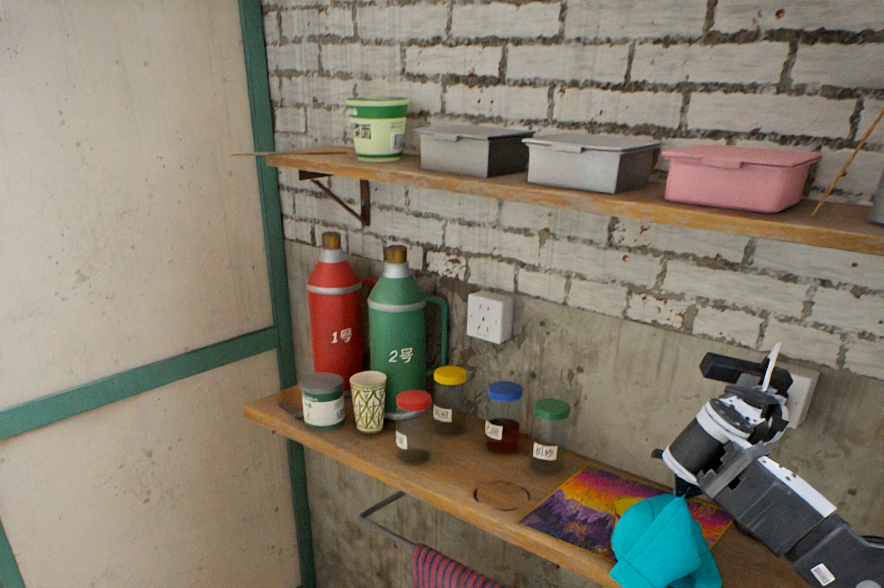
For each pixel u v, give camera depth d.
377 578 2.292
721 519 1.344
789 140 1.079
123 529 1.919
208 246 1.799
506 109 1.363
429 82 1.450
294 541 2.424
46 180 1.481
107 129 1.530
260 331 1.992
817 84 1.029
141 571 2.011
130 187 1.609
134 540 1.957
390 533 1.799
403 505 2.052
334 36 1.561
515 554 1.826
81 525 1.825
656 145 1.150
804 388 1.158
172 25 1.549
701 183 1.034
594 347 1.437
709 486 0.796
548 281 1.451
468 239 1.540
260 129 1.767
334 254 1.662
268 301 1.991
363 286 1.805
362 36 1.513
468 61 1.375
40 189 1.479
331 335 1.726
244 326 1.964
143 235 1.670
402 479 1.481
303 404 1.662
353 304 1.707
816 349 1.169
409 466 1.521
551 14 1.237
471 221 1.517
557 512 1.367
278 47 1.681
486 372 1.650
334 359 1.758
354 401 1.614
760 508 0.768
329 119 1.665
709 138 1.150
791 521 0.753
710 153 1.021
